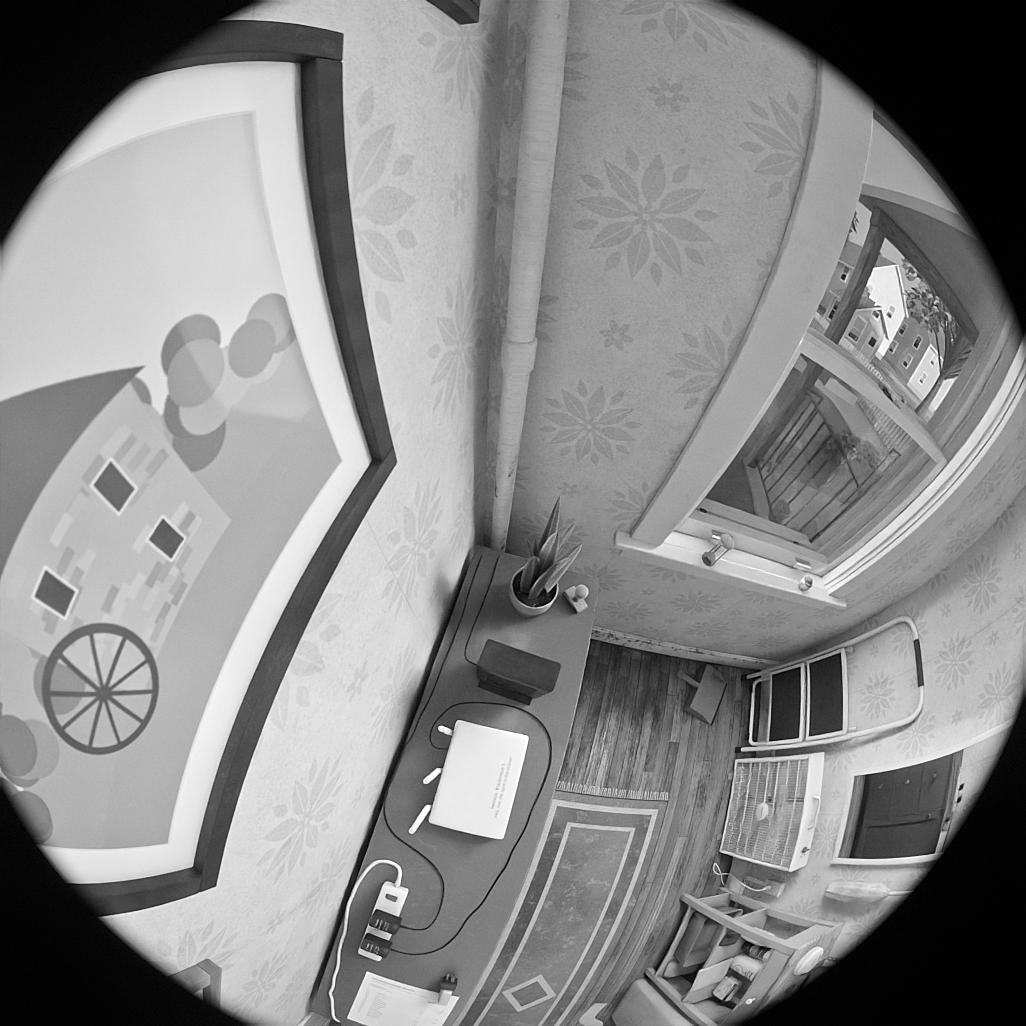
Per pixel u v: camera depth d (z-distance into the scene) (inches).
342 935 10.64
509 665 20.26
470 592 31.01
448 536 24.34
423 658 25.92
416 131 5.40
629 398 21.21
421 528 17.93
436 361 13.62
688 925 20.75
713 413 18.86
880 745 16.96
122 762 2.17
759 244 9.98
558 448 27.00
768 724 40.53
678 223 11.23
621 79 5.44
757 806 31.92
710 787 41.51
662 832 37.51
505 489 28.10
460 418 19.52
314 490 7.74
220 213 2.50
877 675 23.75
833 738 25.65
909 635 19.75
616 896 30.24
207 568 4.74
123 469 2.71
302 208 3.91
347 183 4.16
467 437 22.26
